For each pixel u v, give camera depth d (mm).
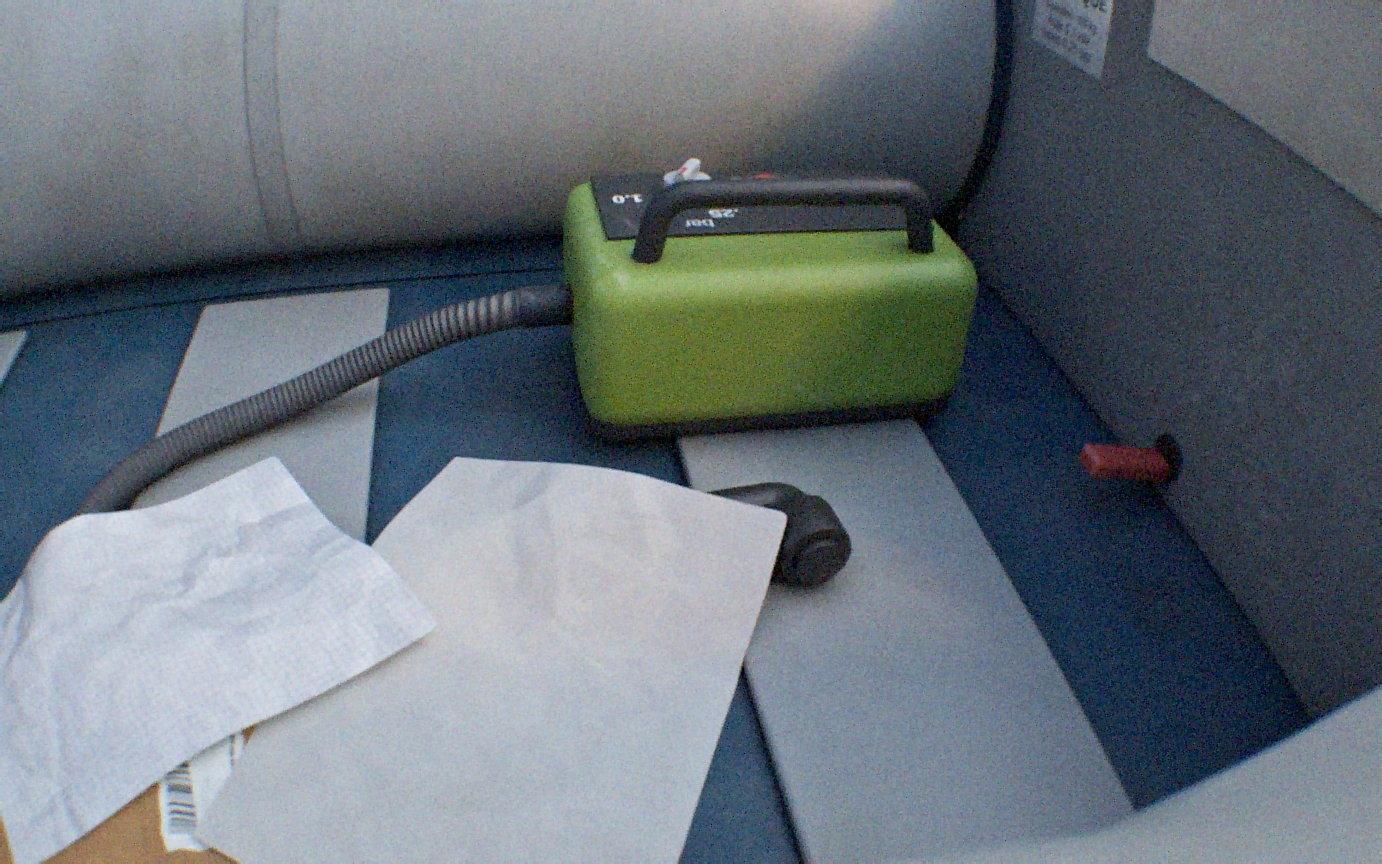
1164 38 572
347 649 466
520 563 527
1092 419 720
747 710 493
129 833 366
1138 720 489
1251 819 146
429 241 852
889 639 523
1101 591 571
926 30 766
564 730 472
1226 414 567
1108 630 544
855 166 835
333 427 645
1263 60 477
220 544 543
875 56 767
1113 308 689
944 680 501
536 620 516
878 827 426
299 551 539
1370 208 411
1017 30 770
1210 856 119
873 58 768
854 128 802
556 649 507
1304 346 487
